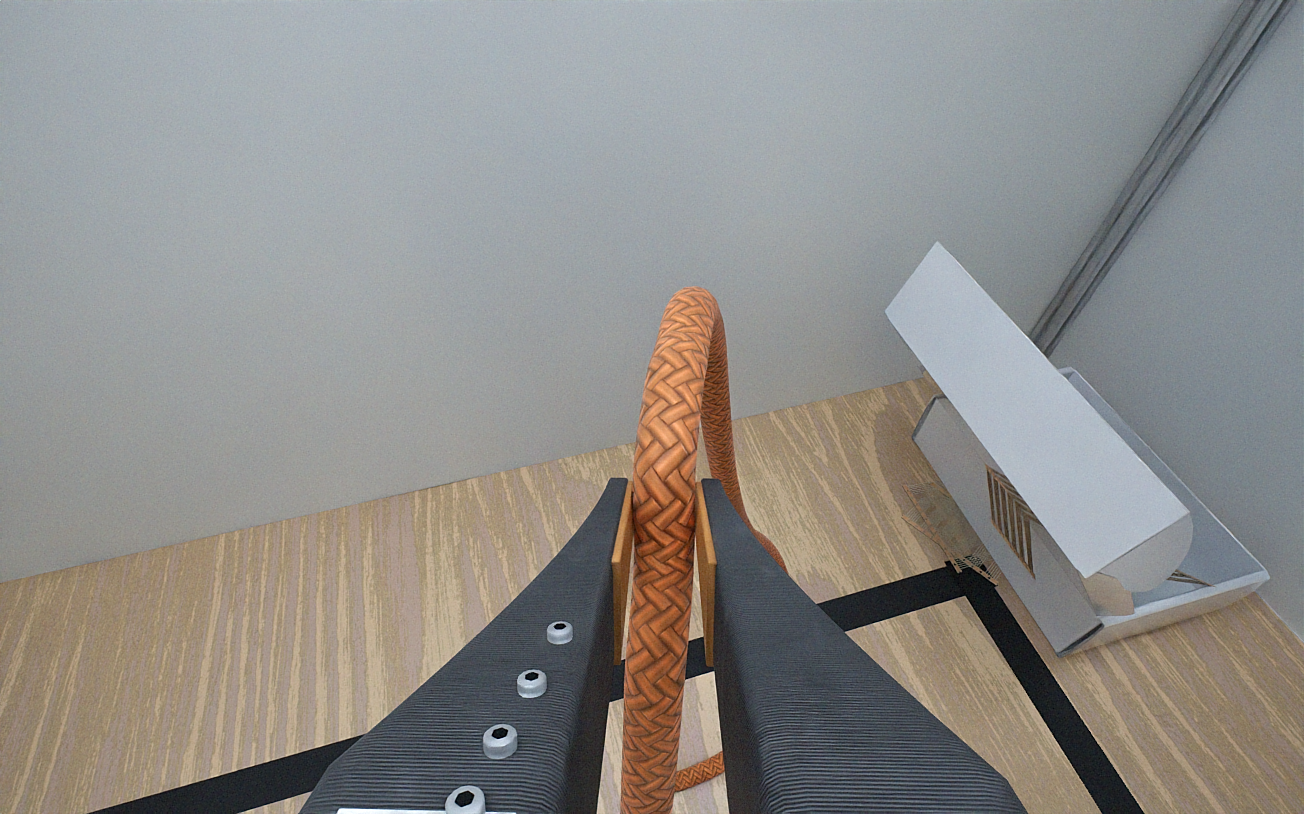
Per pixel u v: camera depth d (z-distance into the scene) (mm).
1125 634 486
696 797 436
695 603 523
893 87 416
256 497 536
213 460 492
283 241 379
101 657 490
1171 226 538
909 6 379
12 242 339
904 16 383
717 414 232
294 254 387
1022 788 441
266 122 330
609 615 84
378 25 312
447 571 538
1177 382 561
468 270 429
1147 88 476
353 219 381
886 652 499
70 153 316
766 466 610
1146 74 466
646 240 452
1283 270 469
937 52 407
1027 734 463
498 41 332
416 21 315
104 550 533
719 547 92
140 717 463
